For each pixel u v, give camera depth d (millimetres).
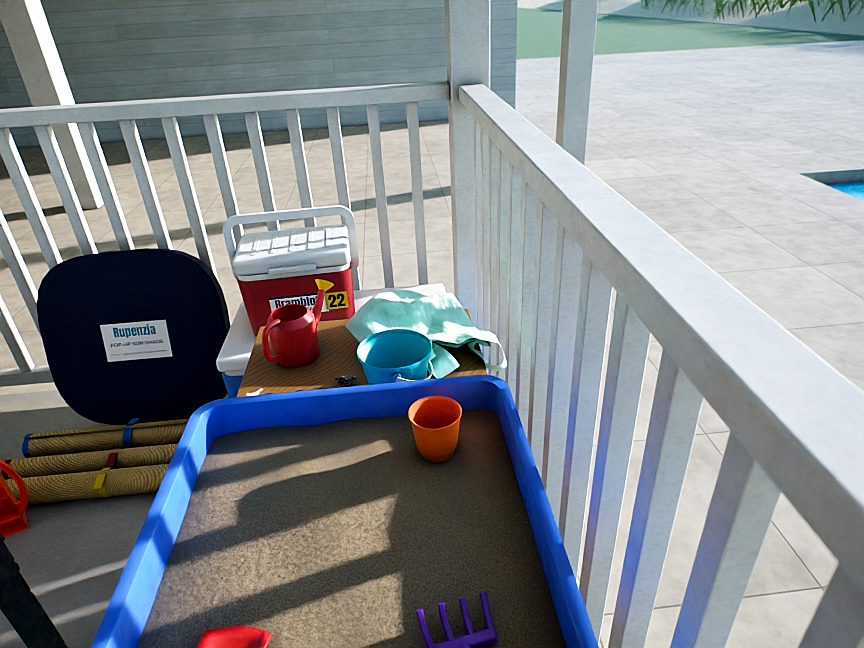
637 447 1933
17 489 1564
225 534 698
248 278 1482
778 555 1548
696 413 524
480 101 1347
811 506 313
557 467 1020
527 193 999
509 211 1148
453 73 1583
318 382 1087
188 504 742
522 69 11062
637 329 610
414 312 1160
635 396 656
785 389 362
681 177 4558
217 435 858
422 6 6388
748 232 3518
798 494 322
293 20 6332
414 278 3155
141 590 601
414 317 1160
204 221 4135
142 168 1669
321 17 6344
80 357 1807
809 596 1442
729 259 3192
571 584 563
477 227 1630
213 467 799
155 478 1587
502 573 637
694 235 3513
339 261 1497
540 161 860
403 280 3139
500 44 6660
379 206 1796
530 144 956
